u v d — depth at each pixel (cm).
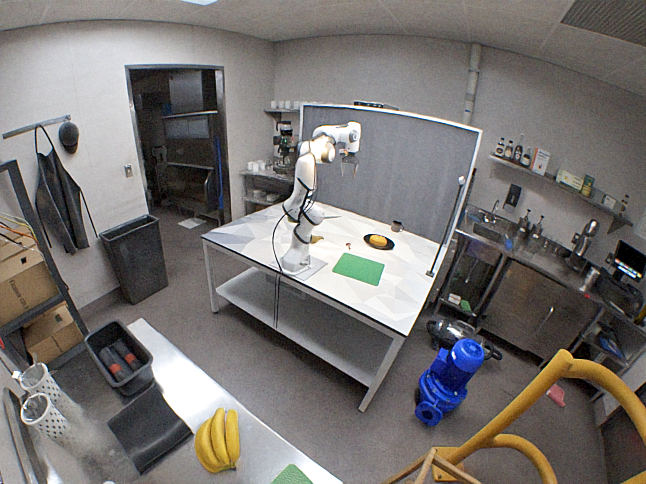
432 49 160.0
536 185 158.5
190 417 78.8
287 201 141.9
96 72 152.0
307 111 212.9
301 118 218.1
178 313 249.3
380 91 219.1
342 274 154.7
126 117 191.3
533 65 105.3
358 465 139.4
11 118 123.9
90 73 149.1
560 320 143.6
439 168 164.1
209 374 195.7
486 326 196.0
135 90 478.6
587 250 140.0
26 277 105.7
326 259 168.7
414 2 100.2
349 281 149.5
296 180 129.2
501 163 159.2
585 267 144.6
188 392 85.9
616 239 111.7
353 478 133.7
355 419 163.4
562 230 154.8
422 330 223.7
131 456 65.9
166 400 83.3
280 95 296.0
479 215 211.9
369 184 211.6
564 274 136.8
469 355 126.5
